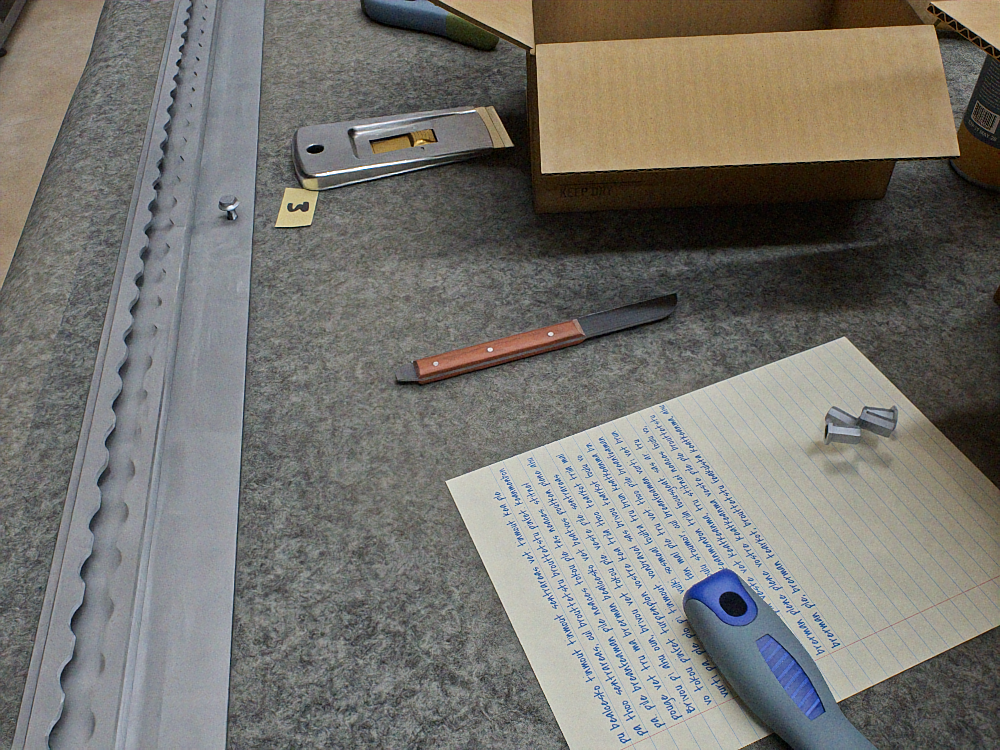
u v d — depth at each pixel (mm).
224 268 552
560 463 437
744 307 509
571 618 379
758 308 508
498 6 515
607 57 489
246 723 356
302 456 449
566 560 399
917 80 477
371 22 787
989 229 546
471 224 576
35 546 420
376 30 775
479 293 529
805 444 437
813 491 418
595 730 346
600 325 495
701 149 469
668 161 468
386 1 762
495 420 459
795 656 337
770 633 342
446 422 460
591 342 495
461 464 441
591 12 648
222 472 441
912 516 406
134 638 375
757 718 346
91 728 354
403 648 375
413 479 436
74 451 459
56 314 535
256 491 435
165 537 416
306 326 516
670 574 392
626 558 398
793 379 468
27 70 2480
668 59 487
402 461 444
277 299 534
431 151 622
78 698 363
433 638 377
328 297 533
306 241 572
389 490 432
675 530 407
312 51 754
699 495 420
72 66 2483
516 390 473
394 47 751
